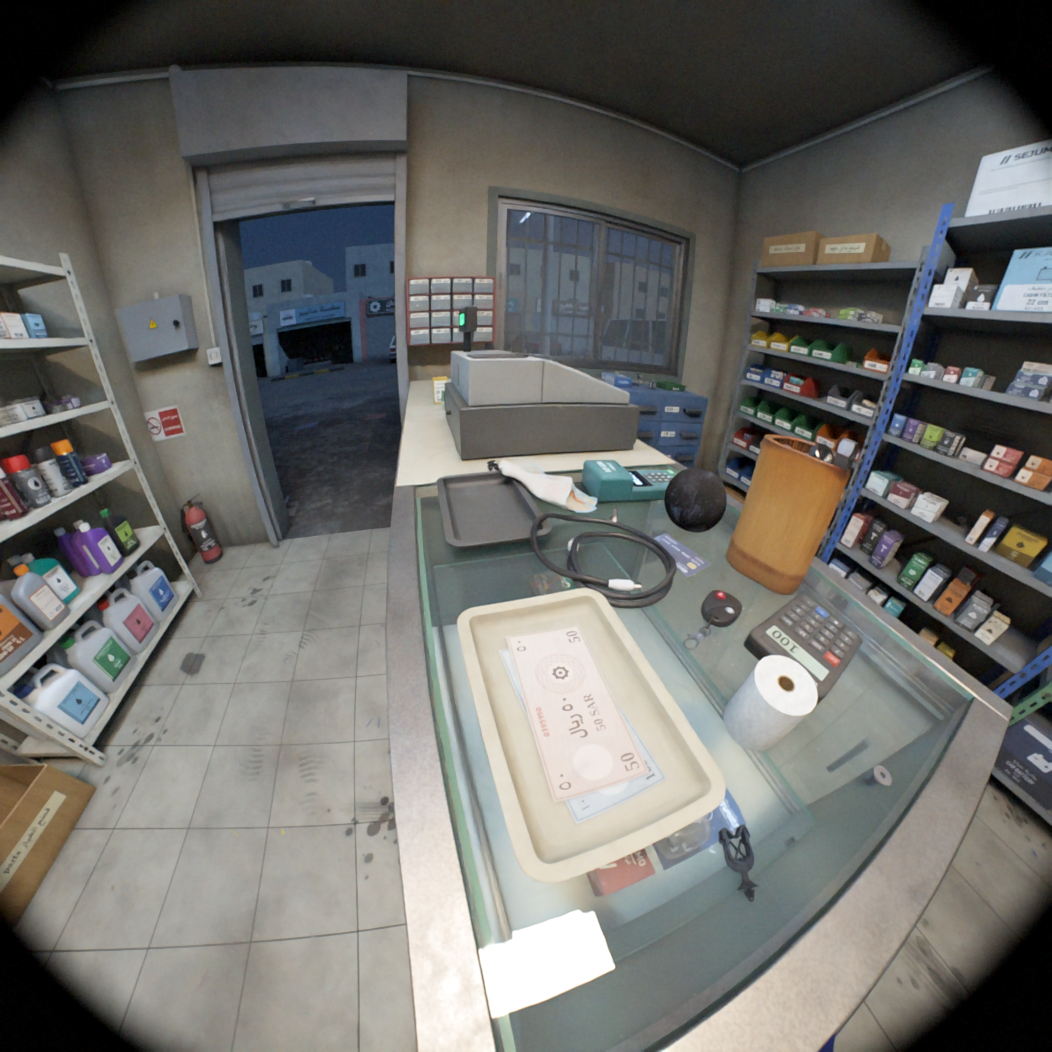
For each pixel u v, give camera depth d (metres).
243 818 0.653
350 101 0.842
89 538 0.784
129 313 0.998
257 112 0.749
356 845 0.672
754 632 0.281
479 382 0.633
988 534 0.656
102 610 0.820
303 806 0.737
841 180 1.004
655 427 1.996
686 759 0.191
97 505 1.008
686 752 0.192
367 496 2.631
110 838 0.477
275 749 0.881
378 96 0.861
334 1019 0.323
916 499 0.972
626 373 2.166
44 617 0.572
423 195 1.305
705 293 1.987
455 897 0.122
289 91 0.744
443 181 1.288
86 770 0.595
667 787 0.179
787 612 0.302
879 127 0.753
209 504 1.740
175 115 0.641
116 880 0.408
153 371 1.249
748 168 1.444
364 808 0.776
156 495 1.445
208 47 0.585
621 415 0.739
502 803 0.163
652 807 0.167
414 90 0.979
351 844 0.671
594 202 1.523
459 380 0.767
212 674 1.079
